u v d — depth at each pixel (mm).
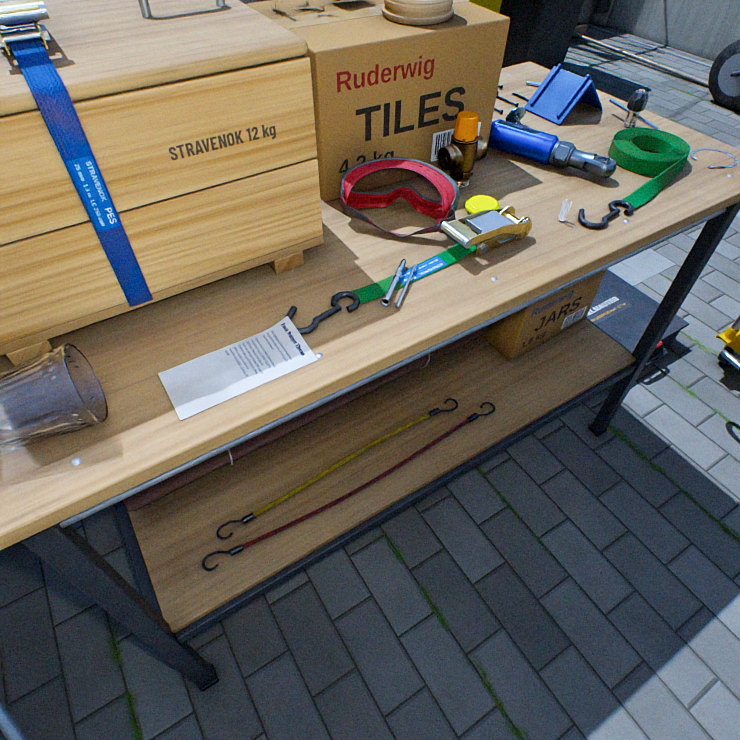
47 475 454
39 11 414
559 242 696
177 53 452
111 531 1208
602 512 1248
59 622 1075
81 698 985
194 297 615
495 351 1193
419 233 694
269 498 941
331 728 956
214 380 527
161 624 742
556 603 1107
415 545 1190
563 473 1319
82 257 500
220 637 1058
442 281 638
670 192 786
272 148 533
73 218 472
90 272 514
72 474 455
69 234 479
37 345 533
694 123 2741
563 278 655
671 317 1079
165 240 535
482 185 796
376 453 1007
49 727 954
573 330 1242
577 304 1183
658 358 1510
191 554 871
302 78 503
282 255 630
